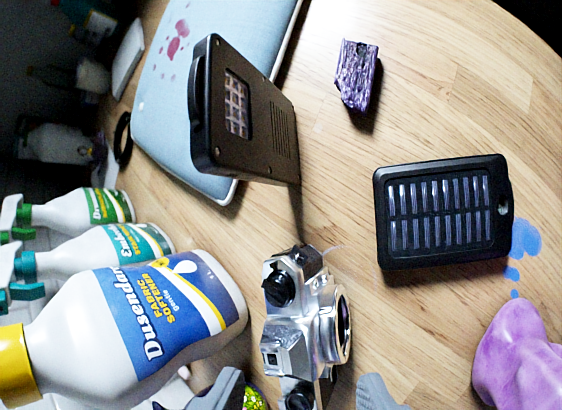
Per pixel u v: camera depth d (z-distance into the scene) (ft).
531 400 0.200
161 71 0.897
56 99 1.649
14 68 0.914
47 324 0.274
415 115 0.587
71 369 0.271
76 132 1.448
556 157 0.362
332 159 0.701
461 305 0.531
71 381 0.262
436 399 0.545
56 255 0.540
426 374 0.569
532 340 0.306
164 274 0.661
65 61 1.554
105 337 0.368
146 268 0.646
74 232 0.837
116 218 1.057
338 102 0.687
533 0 1.380
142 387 0.389
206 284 0.738
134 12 1.403
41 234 1.044
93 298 0.407
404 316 0.609
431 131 0.569
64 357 0.270
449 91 0.535
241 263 0.854
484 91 0.481
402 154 0.610
